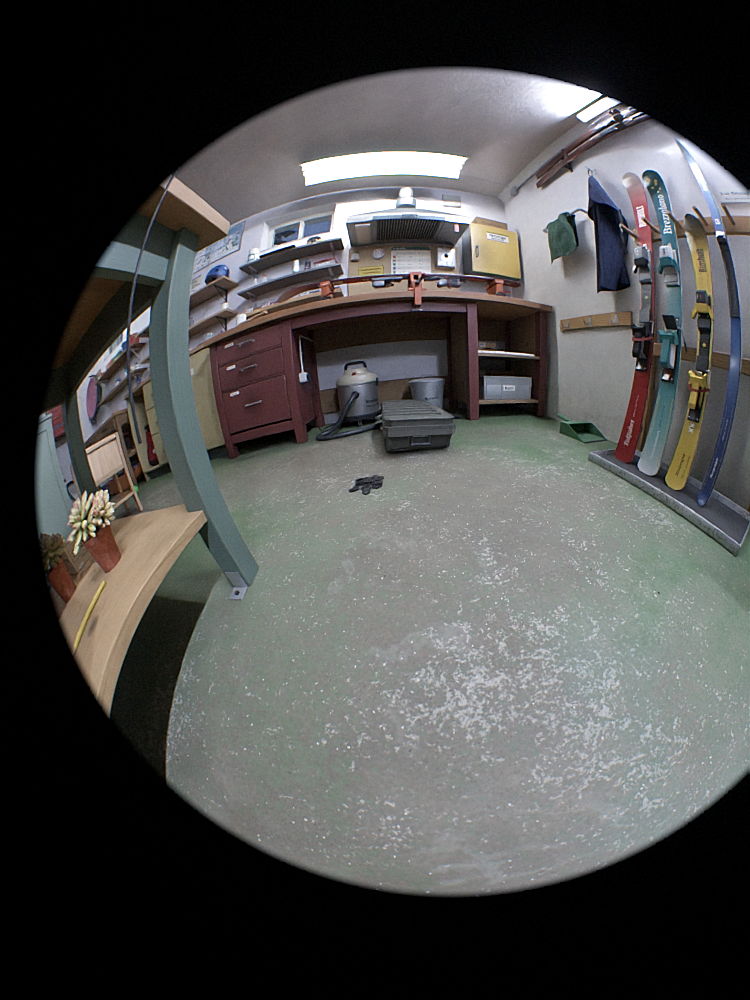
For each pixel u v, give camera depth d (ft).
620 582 1.145
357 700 0.661
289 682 0.660
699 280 0.991
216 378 3.072
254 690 0.553
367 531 1.754
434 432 3.108
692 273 1.135
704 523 1.341
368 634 0.982
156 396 0.509
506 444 3.561
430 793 0.309
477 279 3.940
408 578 1.337
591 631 0.907
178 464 0.706
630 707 0.489
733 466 1.547
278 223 2.797
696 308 1.159
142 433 2.915
